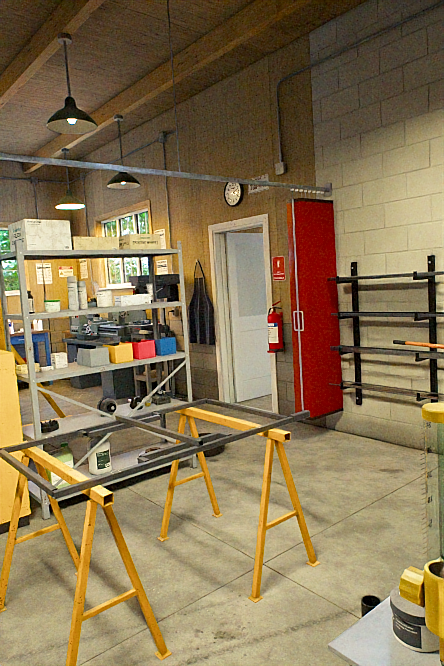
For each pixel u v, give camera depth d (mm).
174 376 6782
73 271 8773
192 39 4477
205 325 6104
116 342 6798
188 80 5370
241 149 5302
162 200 6539
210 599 2328
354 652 789
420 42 3719
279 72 4788
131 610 2285
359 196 4263
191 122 5899
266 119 4982
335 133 4379
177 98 5868
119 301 3762
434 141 3721
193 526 3041
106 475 1868
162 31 4303
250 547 2760
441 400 3652
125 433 5083
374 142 4099
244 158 5282
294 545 2753
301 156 4695
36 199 8300
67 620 2243
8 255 3235
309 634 2060
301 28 4404
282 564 2577
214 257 5846
